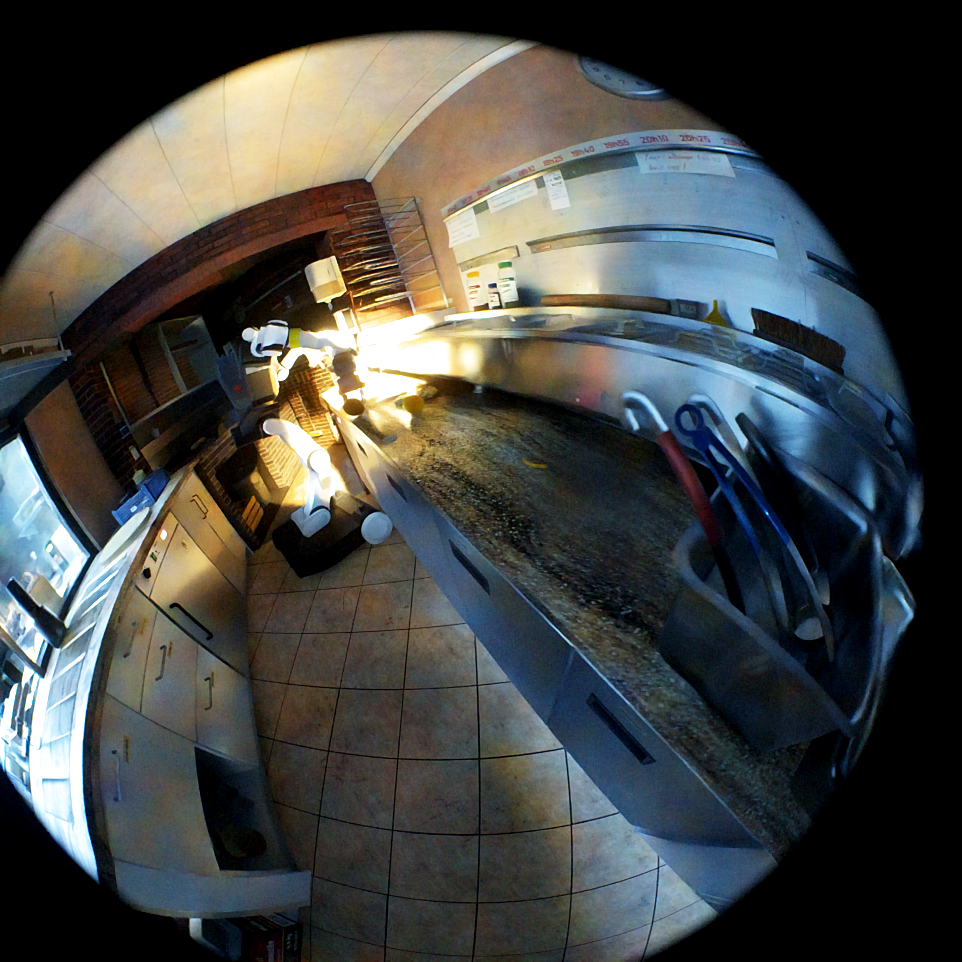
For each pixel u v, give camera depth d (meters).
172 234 0.739
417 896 0.438
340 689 1.197
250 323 2.387
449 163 0.693
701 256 0.337
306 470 3.170
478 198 0.753
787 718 0.077
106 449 1.258
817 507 0.164
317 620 1.541
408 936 0.270
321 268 1.451
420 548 1.226
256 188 0.775
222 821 0.594
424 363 1.111
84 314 0.696
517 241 0.820
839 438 0.107
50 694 0.293
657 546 0.353
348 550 1.823
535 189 0.562
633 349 0.399
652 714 0.207
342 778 0.868
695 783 0.173
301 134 0.437
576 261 0.693
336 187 1.099
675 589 0.297
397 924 0.325
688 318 0.458
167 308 1.178
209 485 1.829
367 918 0.345
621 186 0.349
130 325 0.986
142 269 0.818
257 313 2.279
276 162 0.603
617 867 0.356
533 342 0.579
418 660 1.238
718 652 0.156
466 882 0.471
